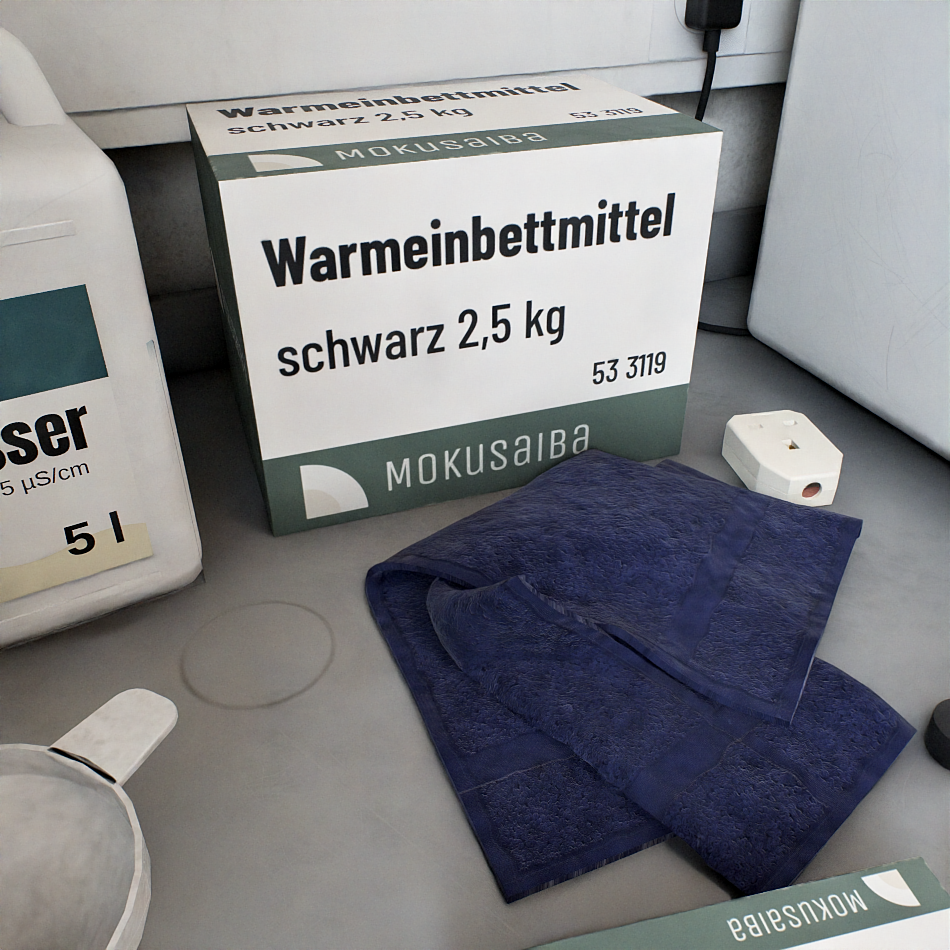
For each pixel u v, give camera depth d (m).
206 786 0.380
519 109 0.526
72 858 0.265
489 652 0.423
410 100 0.549
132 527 0.438
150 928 0.330
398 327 0.478
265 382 0.470
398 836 0.360
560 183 0.466
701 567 0.463
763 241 0.663
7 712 0.415
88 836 0.264
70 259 0.369
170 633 0.457
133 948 0.226
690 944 0.272
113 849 0.258
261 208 0.424
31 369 0.380
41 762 0.267
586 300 0.508
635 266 0.507
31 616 0.435
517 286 0.489
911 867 0.292
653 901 0.337
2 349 0.370
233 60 0.553
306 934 0.327
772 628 0.434
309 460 0.502
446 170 0.443
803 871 0.346
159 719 0.274
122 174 0.619
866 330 0.588
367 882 0.344
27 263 0.362
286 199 0.425
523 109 0.526
